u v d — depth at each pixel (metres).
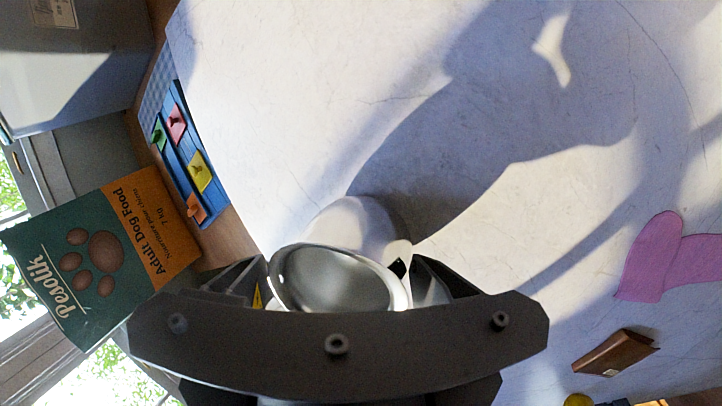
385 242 0.112
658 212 0.075
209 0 0.122
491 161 0.123
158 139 0.369
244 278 0.084
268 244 0.219
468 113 0.116
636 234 0.089
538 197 0.119
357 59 0.122
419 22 0.100
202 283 0.682
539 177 0.114
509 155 0.117
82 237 0.249
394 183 0.150
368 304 0.144
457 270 0.162
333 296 0.151
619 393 0.156
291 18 0.118
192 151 0.352
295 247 0.100
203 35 0.141
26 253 0.137
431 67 0.111
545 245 0.129
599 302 0.123
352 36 0.116
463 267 0.160
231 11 0.124
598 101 0.076
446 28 0.097
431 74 0.113
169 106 0.330
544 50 0.080
